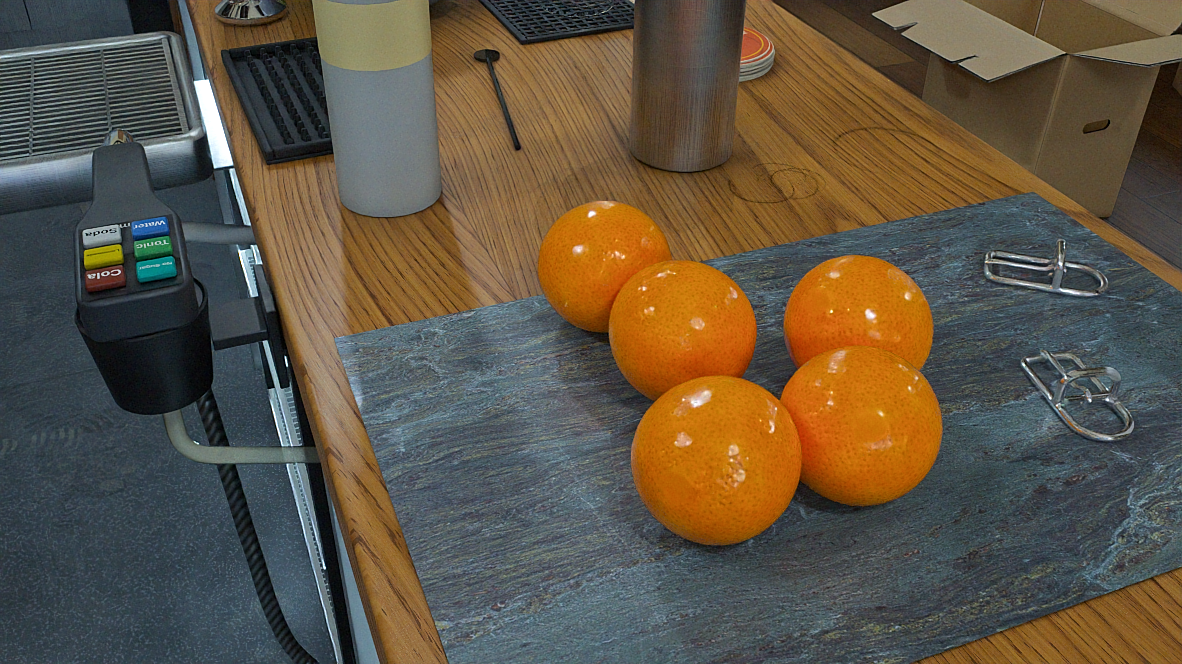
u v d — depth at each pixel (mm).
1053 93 2553
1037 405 569
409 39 657
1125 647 447
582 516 501
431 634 448
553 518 499
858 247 692
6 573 1858
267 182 753
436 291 648
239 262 1952
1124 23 2703
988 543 490
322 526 1249
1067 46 2883
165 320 626
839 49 960
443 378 580
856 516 503
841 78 909
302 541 1925
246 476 2054
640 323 525
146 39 1099
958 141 817
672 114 746
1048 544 490
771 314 632
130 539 1924
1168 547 490
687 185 757
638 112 764
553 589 466
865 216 726
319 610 1803
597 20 1000
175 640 1751
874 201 742
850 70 922
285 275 660
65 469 2063
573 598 462
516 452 535
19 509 1978
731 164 783
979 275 668
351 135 685
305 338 609
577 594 464
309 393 574
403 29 650
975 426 555
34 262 2637
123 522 1956
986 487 519
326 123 821
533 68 917
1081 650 445
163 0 4090
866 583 471
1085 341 614
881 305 525
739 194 748
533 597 462
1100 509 508
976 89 2784
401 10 644
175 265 628
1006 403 570
